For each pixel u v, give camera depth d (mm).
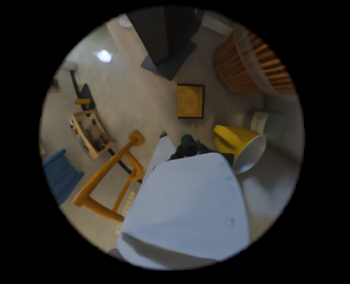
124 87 776
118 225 546
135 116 959
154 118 970
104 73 641
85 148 706
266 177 100
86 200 198
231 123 165
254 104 134
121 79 721
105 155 1061
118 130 1057
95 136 842
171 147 599
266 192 75
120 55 548
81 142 628
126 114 945
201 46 89
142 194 52
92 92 749
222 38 67
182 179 55
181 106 119
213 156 72
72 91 539
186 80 130
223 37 64
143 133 1070
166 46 58
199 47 91
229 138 81
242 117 155
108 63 576
